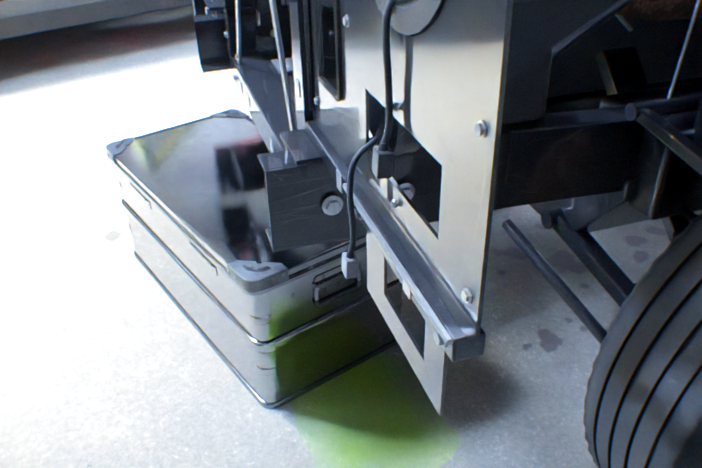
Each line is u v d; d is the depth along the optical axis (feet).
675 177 3.467
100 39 13.082
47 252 6.530
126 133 8.997
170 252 5.349
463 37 1.478
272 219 3.094
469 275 1.687
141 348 5.297
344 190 2.594
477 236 1.600
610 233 6.544
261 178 5.241
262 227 4.615
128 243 6.631
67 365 5.145
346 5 2.266
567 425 4.508
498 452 4.336
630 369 2.790
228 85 10.499
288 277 4.204
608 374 2.924
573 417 4.566
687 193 3.557
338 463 4.302
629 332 2.818
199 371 5.060
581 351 5.126
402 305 5.678
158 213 5.280
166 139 5.942
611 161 3.538
